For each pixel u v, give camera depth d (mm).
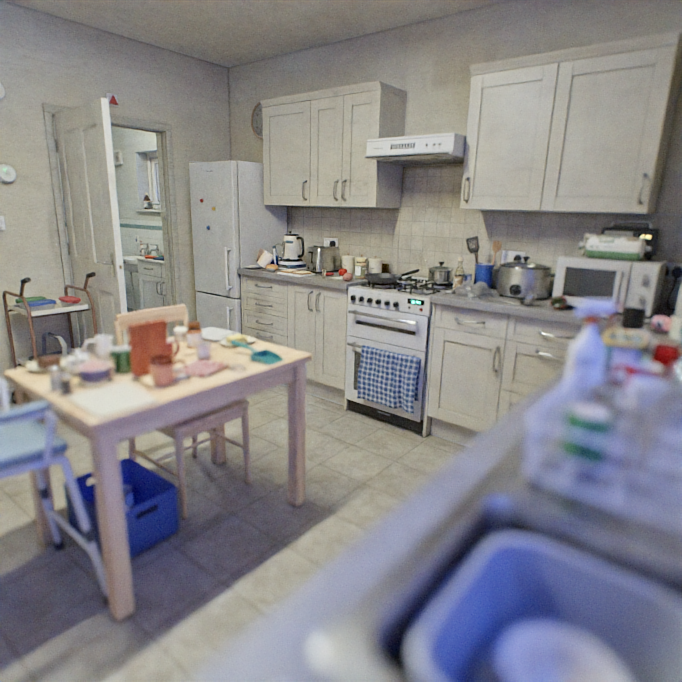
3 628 1623
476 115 2754
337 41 3594
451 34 3070
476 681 683
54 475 2540
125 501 2216
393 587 624
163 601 1751
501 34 2888
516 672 659
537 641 686
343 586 627
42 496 1881
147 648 1564
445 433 3051
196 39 3636
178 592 1793
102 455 1499
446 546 706
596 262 2413
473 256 3246
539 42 2772
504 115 2668
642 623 679
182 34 3537
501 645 740
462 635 675
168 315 2480
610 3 2534
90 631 1621
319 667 514
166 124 3972
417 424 3115
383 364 3050
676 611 648
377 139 3020
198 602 1751
